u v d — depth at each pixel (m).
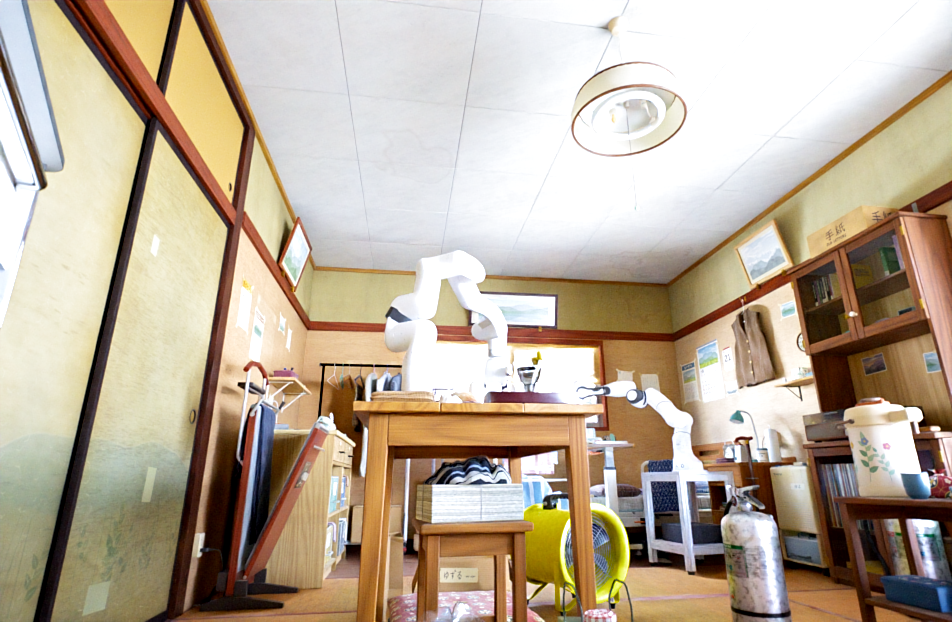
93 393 1.598
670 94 2.167
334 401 4.627
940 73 2.649
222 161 2.558
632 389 3.712
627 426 4.973
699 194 3.760
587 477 1.287
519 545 1.252
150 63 1.910
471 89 2.729
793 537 3.191
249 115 2.853
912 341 2.758
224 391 2.684
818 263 3.077
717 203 3.886
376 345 4.834
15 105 0.416
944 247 2.557
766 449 3.559
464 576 2.038
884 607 1.654
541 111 2.897
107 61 1.641
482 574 2.052
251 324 3.094
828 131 3.086
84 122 1.547
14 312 1.304
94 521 1.617
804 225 3.606
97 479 1.624
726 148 3.238
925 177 2.763
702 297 4.835
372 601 1.135
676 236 4.409
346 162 3.344
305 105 2.834
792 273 3.286
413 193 3.711
